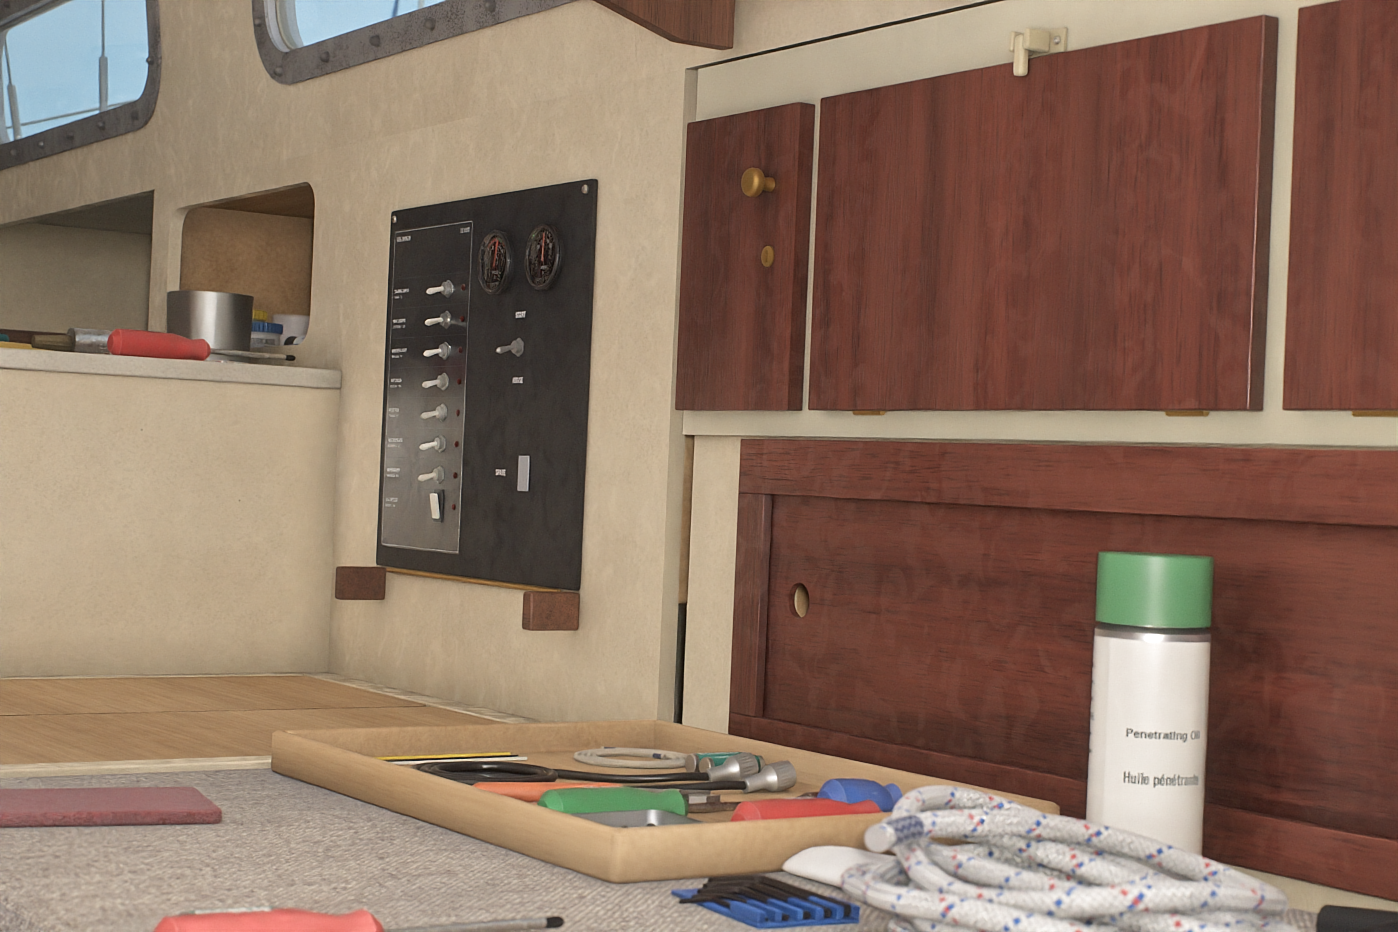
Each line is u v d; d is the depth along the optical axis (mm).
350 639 2370
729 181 1792
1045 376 1480
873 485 1631
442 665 2197
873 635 1639
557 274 2026
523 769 1566
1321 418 1307
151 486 2302
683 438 1886
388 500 2296
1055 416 1493
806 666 1705
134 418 2291
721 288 1796
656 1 1762
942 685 1574
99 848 1284
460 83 2204
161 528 2309
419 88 2276
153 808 1378
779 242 1733
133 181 2963
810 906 1156
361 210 2387
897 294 1611
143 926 1078
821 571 1694
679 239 1880
